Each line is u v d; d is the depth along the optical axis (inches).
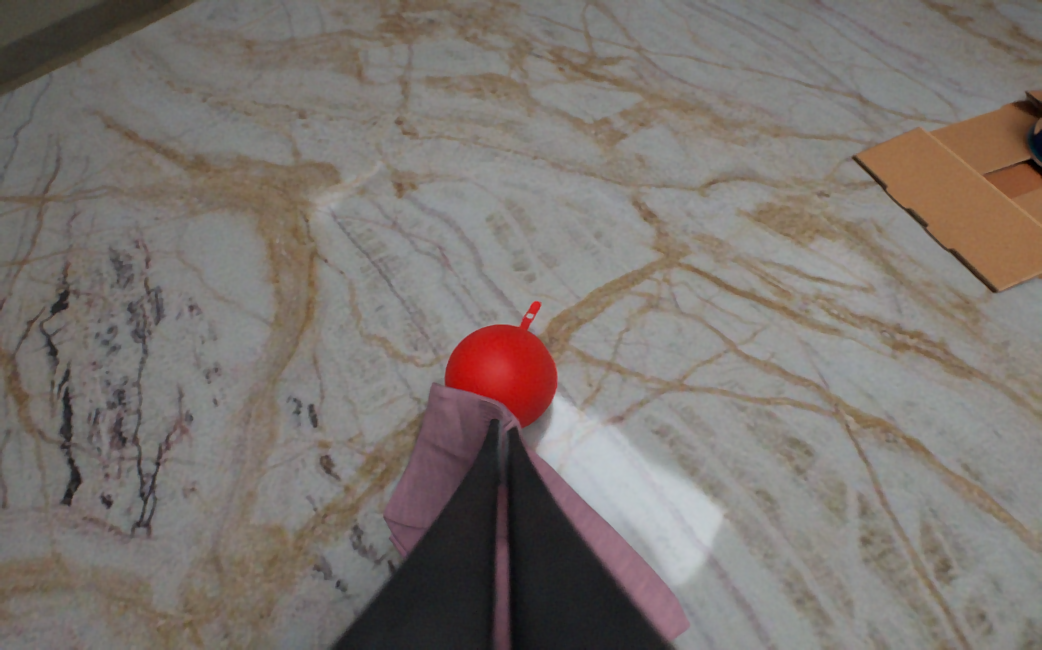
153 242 13.31
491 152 14.81
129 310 12.17
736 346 11.21
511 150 14.84
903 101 15.54
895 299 11.75
